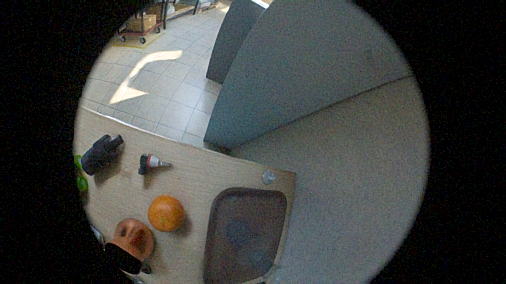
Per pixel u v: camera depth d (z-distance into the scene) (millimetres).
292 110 357
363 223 126
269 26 120
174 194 155
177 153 171
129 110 624
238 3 334
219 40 656
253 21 479
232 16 441
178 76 933
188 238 147
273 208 262
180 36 939
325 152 277
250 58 198
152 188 136
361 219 134
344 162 219
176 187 160
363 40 71
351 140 213
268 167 278
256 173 255
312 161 309
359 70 135
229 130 649
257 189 227
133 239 65
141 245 71
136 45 554
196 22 1095
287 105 338
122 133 113
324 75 192
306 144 348
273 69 217
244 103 371
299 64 187
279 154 460
